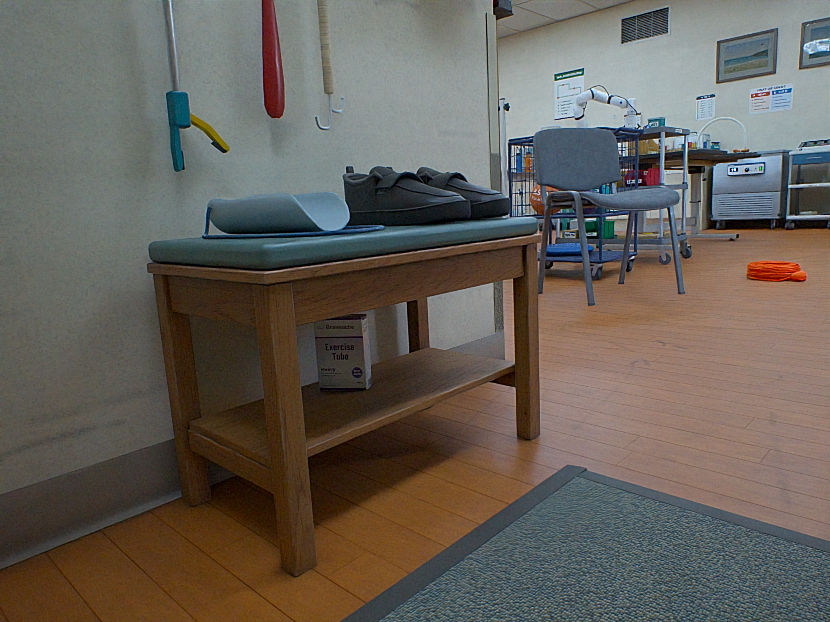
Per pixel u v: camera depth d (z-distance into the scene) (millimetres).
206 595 751
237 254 736
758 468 1009
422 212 964
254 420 943
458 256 975
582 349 1849
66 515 897
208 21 995
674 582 722
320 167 1187
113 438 941
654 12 7309
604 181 3002
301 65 1135
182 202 989
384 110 1299
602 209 3188
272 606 723
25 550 858
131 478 963
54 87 841
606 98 5130
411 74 1349
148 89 934
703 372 1552
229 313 799
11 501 843
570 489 964
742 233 6062
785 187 6347
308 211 946
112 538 897
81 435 906
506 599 707
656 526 844
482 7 1511
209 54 1001
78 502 908
